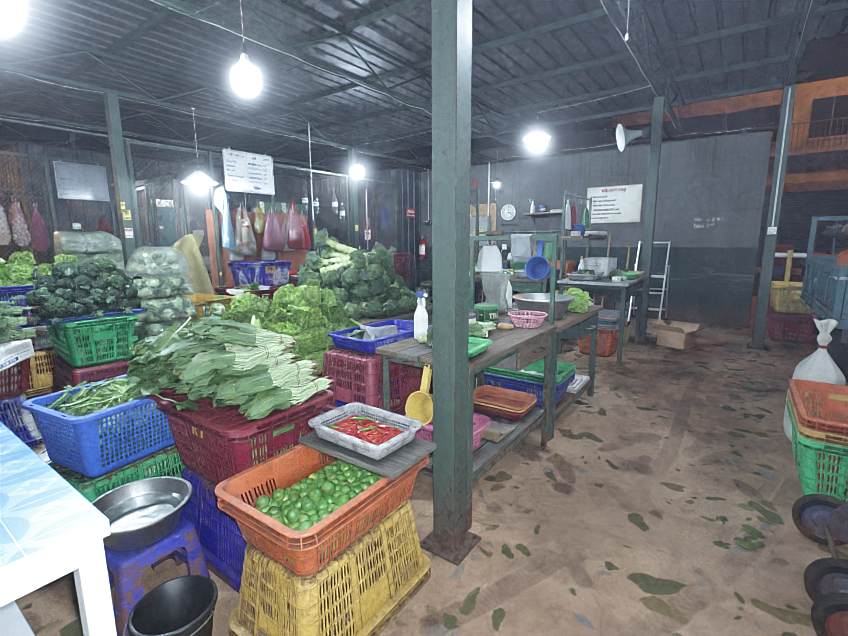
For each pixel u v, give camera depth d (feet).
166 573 5.347
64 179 18.512
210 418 4.877
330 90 18.840
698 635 4.457
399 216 27.831
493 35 14.002
